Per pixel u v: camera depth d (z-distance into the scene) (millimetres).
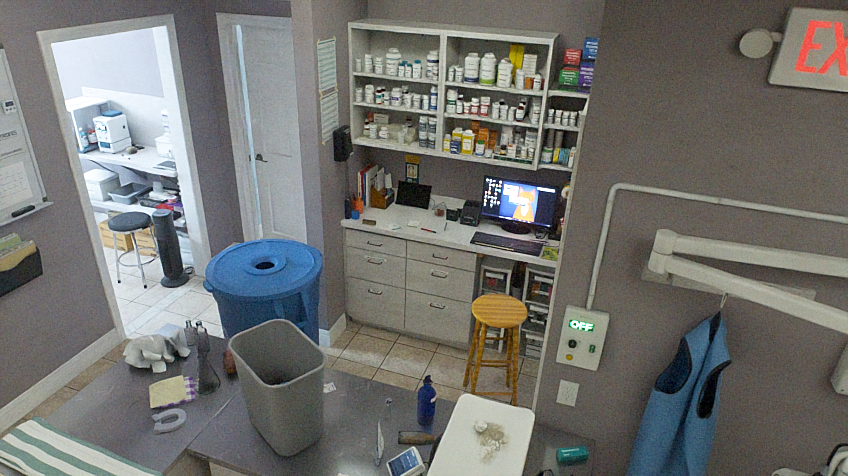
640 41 1544
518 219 3738
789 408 1870
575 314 1945
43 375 3452
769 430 1931
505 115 3367
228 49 4272
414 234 3708
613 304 1922
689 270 1604
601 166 1731
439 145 3569
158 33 3923
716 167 1620
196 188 4484
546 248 3592
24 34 2952
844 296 1654
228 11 4137
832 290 1659
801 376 1808
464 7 3439
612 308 1930
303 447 2069
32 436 2025
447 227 3818
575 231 1853
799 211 1582
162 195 4890
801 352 1773
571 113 3254
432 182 4037
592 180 1760
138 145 4965
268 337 2172
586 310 1945
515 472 1927
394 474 1946
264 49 4339
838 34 1348
